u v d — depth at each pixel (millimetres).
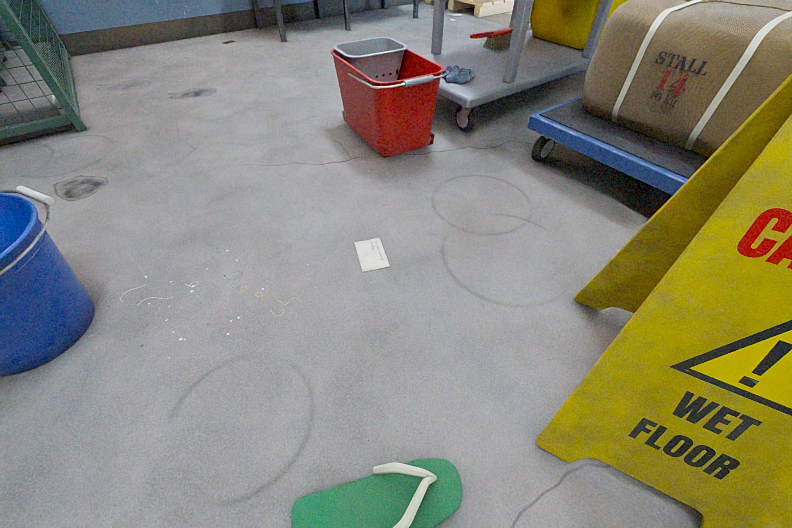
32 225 605
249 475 560
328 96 1632
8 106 1316
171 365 692
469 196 1083
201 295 814
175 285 836
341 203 1059
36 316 635
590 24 1486
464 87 1278
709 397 421
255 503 534
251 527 514
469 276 854
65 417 623
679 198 474
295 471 564
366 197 1080
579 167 1198
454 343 725
